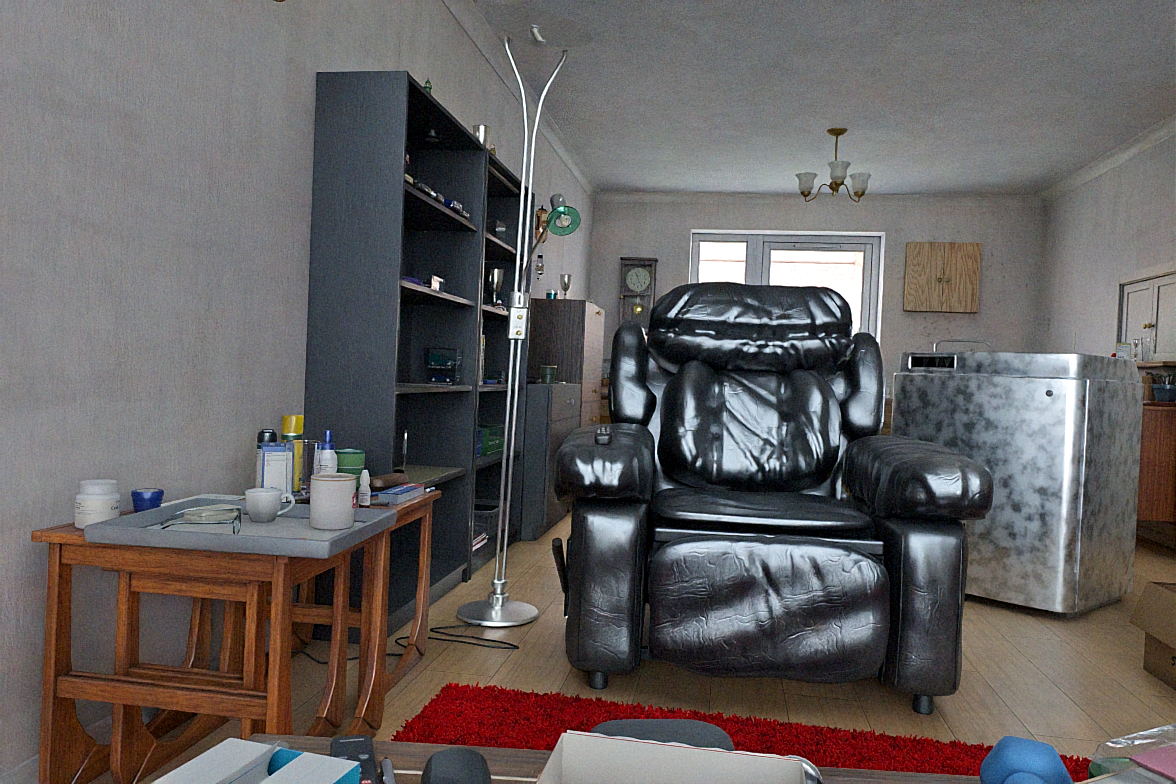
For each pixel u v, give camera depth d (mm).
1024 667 2507
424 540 2339
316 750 830
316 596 2473
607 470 2067
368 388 2442
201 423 1997
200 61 1932
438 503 3228
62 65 1541
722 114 4998
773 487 2673
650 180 6759
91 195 1624
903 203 6914
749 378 2761
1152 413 4259
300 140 2387
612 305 7312
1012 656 2606
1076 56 3916
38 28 1485
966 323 6853
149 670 1552
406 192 2523
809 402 2627
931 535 2045
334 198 2453
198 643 1910
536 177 5207
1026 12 3486
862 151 5657
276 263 2292
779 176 6443
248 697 1448
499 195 4000
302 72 2381
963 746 1861
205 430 2013
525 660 2378
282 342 2341
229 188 2064
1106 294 5537
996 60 4004
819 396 2623
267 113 2215
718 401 2738
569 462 2104
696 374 2697
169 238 1854
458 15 3628
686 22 3728
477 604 2817
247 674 1509
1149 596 2489
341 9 2594
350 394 2450
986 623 2964
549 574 3401
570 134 5556
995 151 5521
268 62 2209
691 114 5024
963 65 4083
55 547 1495
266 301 2251
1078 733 2036
